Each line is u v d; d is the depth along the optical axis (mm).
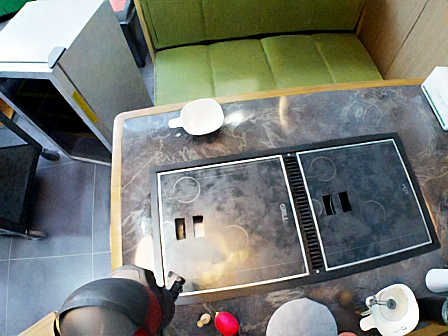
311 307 513
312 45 1370
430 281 564
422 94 824
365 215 666
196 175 734
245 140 770
